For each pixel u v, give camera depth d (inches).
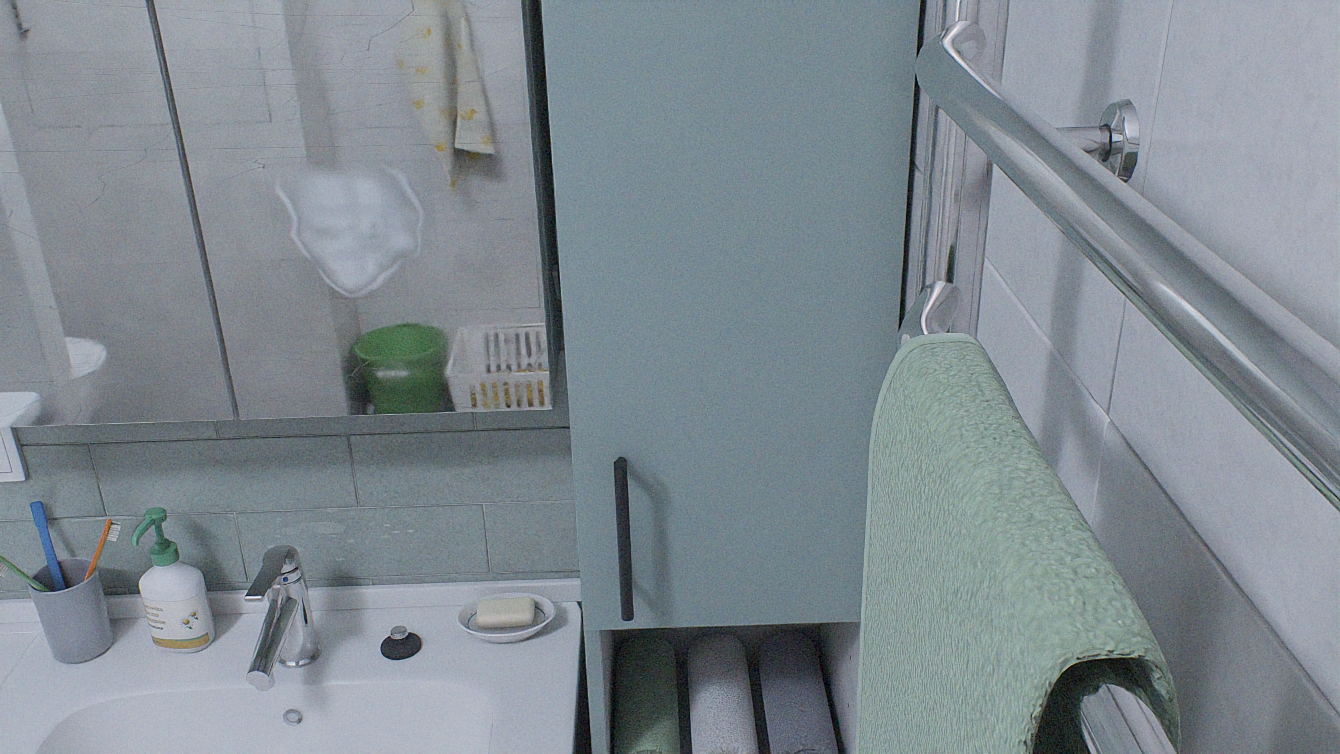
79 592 55.73
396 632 56.77
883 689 20.46
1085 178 12.44
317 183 45.43
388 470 57.46
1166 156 20.46
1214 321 9.37
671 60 37.69
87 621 56.49
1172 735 13.16
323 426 56.39
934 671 16.67
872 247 40.48
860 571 46.13
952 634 15.63
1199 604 19.77
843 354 42.17
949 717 15.86
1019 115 14.77
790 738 52.85
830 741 52.89
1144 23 21.22
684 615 46.88
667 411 43.01
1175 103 20.06
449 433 56.66
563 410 56.24
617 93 38.10
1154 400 21.24
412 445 56.90
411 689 55.56
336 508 58.43
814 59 37.76
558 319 52.85
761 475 44.22
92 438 56.44
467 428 56.59
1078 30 24.41
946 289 22.50
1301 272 16.39
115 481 57.44
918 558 17.38
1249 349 8.87
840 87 38.15
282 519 58.53
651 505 44.69
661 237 40.19
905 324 21.28
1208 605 19.45
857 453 43.90
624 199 39.60
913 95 38.32
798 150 39.00
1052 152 13.39
